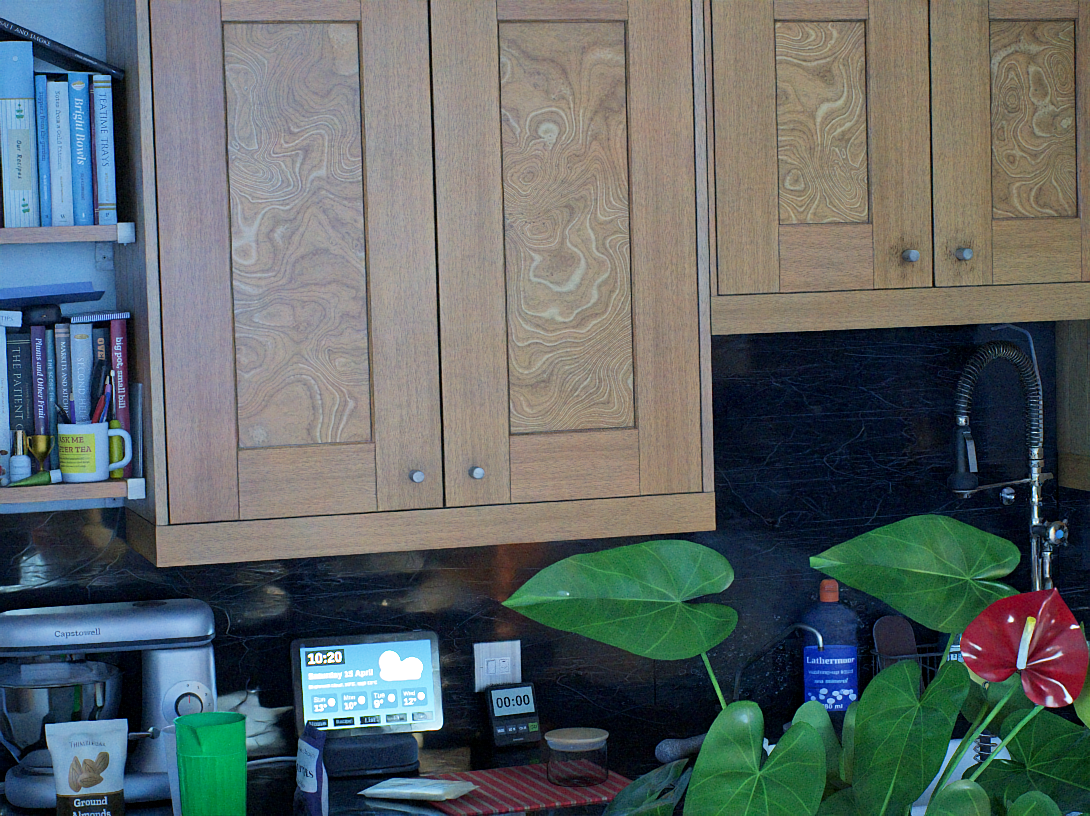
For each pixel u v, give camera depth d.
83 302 4.328
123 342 4.159
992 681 2.064
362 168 4.120
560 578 2.306
